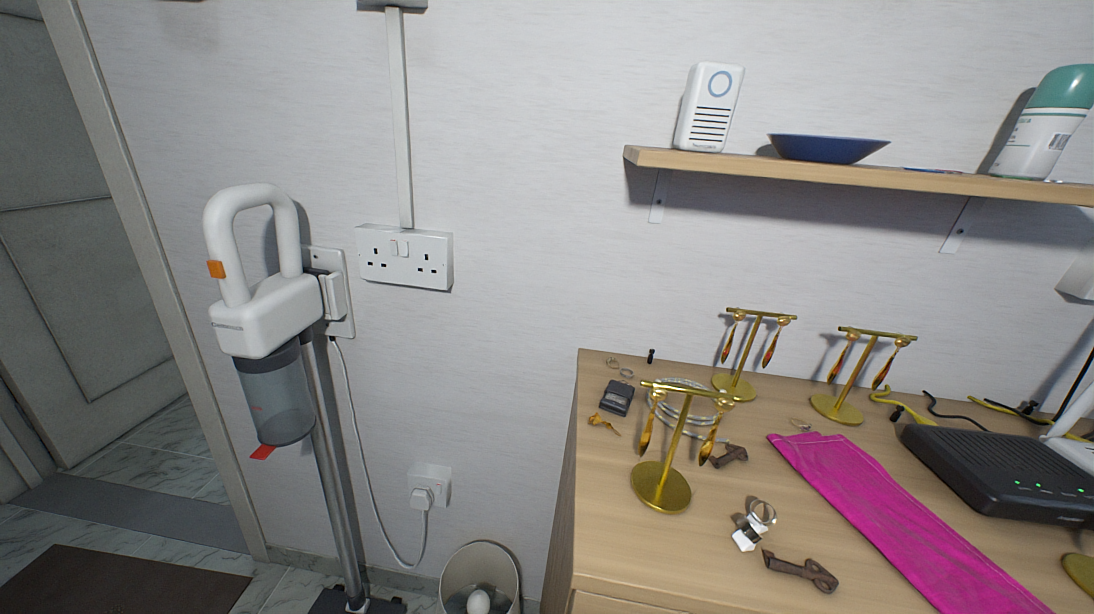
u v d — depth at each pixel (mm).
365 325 673
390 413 754
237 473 893
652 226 531
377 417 764
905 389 577
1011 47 401
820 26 416
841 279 523
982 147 440
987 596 308
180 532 1104
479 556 846
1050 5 384
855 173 340
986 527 370
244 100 540
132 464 1296
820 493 388
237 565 1036
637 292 574
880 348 556
